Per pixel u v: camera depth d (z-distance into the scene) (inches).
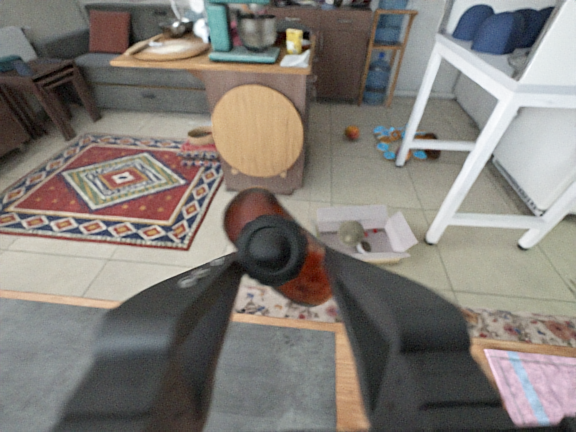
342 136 96.52
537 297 51.19
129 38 111.58
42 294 14.50
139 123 101.19
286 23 63.33
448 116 110.66
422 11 103.56
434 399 2.29
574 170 56.41
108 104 105.35
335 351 12.64
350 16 93.86
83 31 108.30
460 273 54.85
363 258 50.39
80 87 93.58
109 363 2.55
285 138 57.82
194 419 3.25
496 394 2.33
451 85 120.69
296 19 94.64
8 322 13.34
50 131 95.44
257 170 62.97
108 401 2.25
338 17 94.38
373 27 96.74
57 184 73.24
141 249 57.88
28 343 12.64
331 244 59.71
